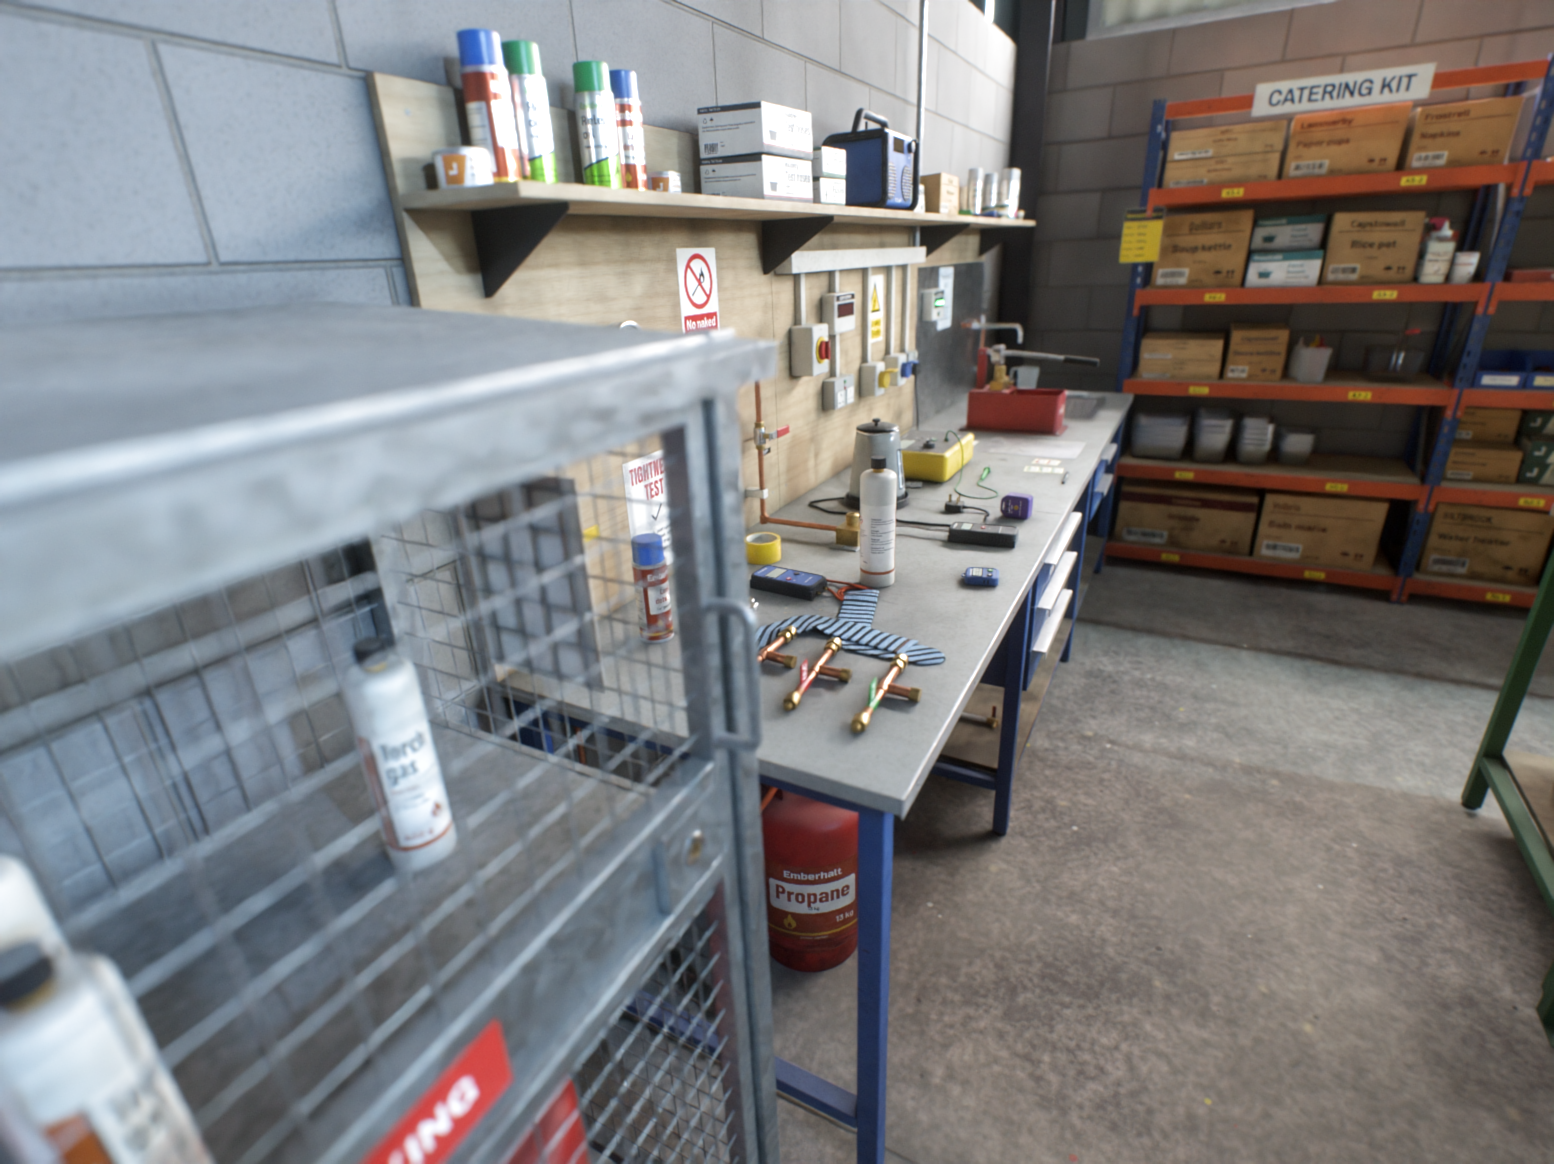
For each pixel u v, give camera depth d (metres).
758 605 1.586
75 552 0.284
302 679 1.048
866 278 2.453
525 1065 0.650
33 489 0.298
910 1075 1.581
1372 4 3.175
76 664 0.825
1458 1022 1.636
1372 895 1.958
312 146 0.957
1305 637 3.221
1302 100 3.009
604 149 1.268
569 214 1.319
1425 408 3.501
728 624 0.802
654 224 1.520
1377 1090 1.514
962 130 3.185
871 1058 1.253
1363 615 3.383
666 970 1.840
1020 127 3.834
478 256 1.168
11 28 0.710
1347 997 1.701
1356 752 2.497
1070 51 3.710
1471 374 3.063
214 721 0.957
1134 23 3.702
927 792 2.404
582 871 0.690
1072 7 3.820
